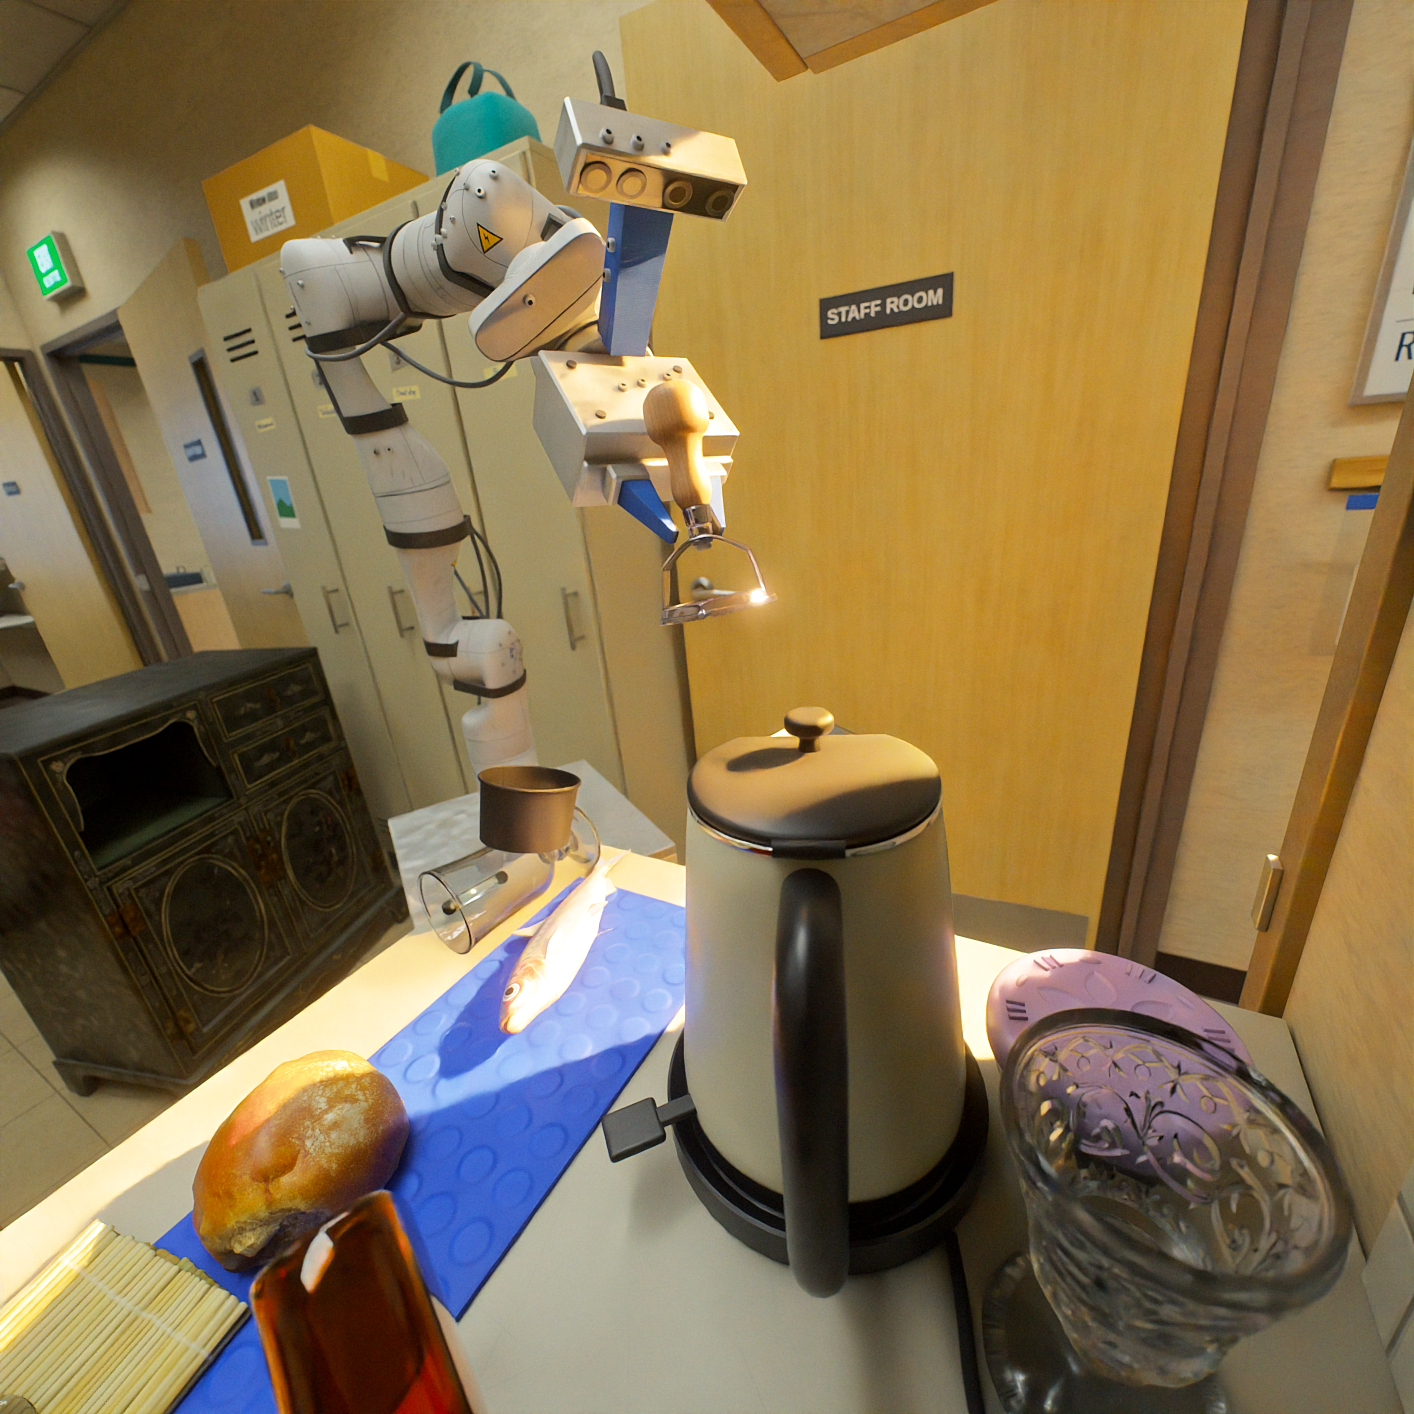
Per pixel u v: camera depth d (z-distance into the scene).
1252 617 1.213
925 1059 0.284
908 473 1.287
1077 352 1.108
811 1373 0.263
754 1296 0.289
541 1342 0.281
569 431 0.345
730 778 0.290
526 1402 0.263
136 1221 0.345
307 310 0.629
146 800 1.561
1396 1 0.892
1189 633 1.218
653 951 0.500
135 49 2.096
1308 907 0.383
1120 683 1.269
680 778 1.785
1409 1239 0.246
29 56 2.236
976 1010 0.425
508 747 0.885
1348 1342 0.258
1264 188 0.971
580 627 1.427
